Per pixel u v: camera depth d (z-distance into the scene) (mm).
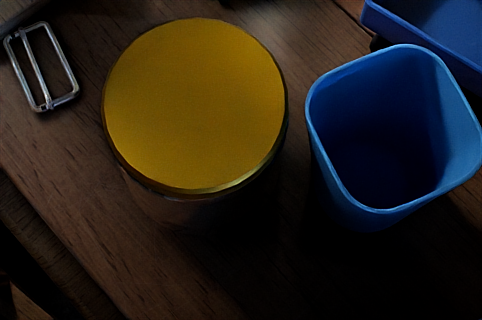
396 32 429
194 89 371
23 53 479
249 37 381
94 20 487
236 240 433
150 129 364
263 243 432
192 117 366
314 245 431
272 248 431
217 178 355
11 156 454
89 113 463
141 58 378
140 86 372
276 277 425
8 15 473
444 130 384
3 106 466
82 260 430
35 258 731
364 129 439
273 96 369
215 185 353
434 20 444
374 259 428
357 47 477
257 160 357
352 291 421
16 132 459
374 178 442
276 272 426
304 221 436
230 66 376
